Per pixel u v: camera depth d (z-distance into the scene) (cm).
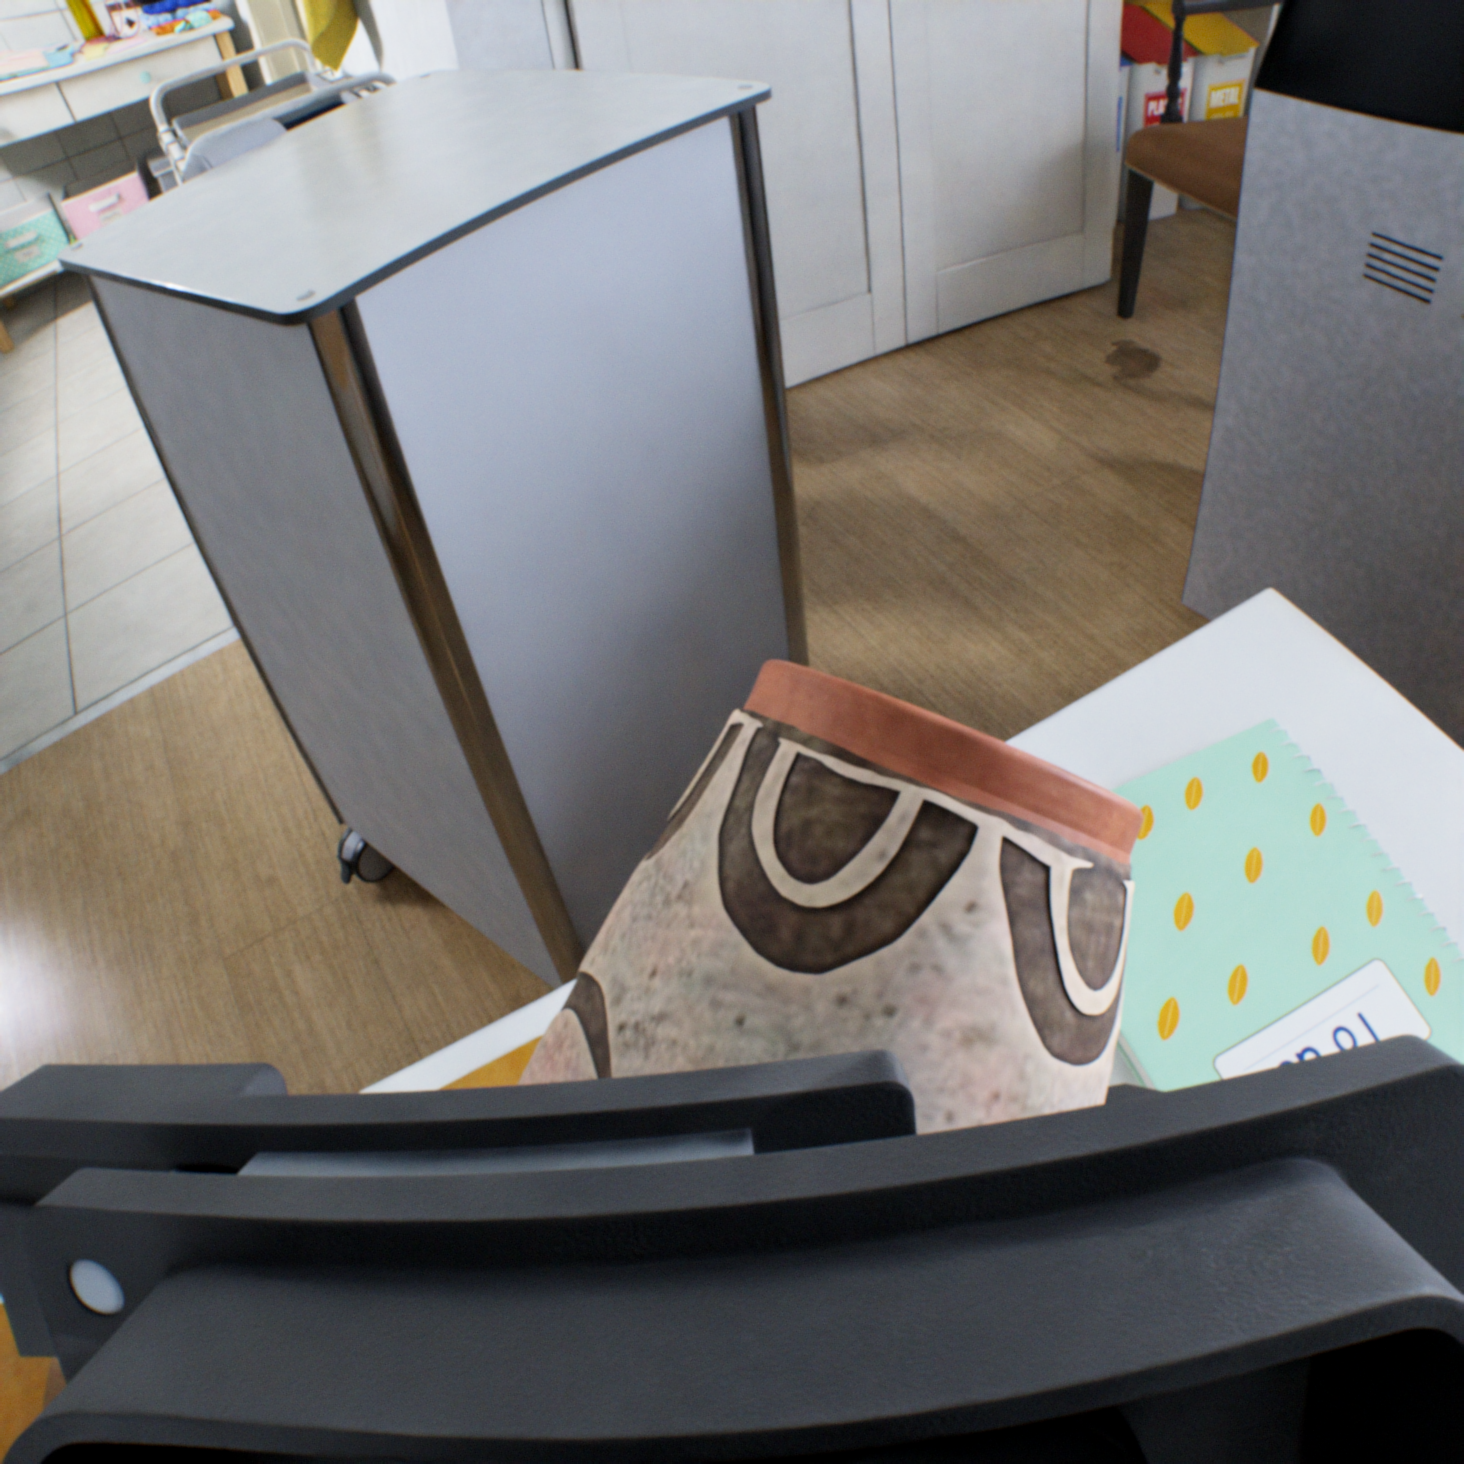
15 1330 8.6
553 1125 8.2
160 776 157.8
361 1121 8.3
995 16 166.8
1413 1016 36.1
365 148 77.7
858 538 174.1
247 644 112.8
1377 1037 35.8
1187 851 42.3
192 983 133.0
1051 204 203.7
